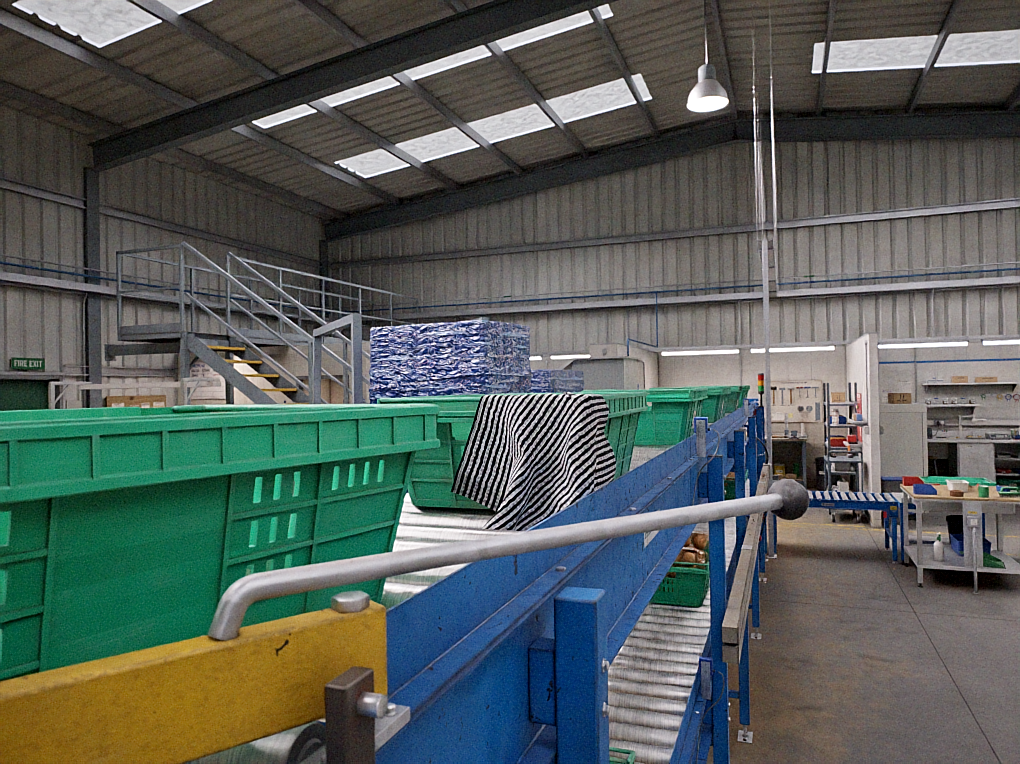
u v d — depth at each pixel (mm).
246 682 402
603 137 13026
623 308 13337
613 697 2245
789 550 7703
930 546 7071
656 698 2215
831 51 10016
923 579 6483
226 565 542
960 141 11466
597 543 1033
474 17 8174
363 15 8257
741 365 12576
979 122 11200
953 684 4236
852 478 11217
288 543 594
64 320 9939
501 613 720
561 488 1135
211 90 9571
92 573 460
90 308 10244
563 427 1168
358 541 665
